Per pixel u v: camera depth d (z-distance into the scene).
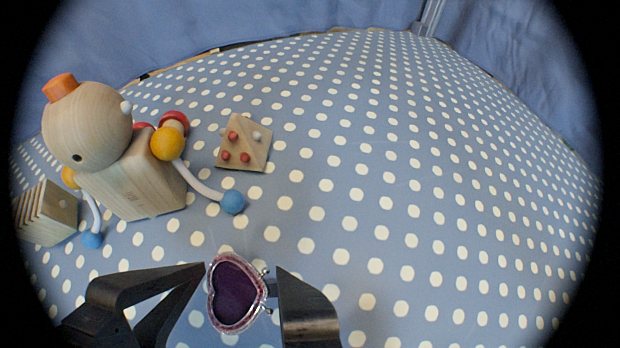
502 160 0.210
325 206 0.168
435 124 0.237
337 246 0.149
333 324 0.056
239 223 0.156
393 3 0.398
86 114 0.069
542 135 0.260
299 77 0.278
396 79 0.294
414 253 0.146
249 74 0.282
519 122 0.272
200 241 0.145
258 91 0.256
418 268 0.138
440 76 0.324
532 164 0.210
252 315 0.099
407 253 0.146
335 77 0.283
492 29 0.321
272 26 0.348
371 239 0.153
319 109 0.238
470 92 0.305
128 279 0.063
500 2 0.270
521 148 0.229
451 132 0.231
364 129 0.222
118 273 0.065
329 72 0.291
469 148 0.217
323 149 0.203
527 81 0.299
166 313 0.078
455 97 0.285
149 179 0.118
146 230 0.145
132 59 0.266
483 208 0.169
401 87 0.281
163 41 0.267
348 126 0.223
